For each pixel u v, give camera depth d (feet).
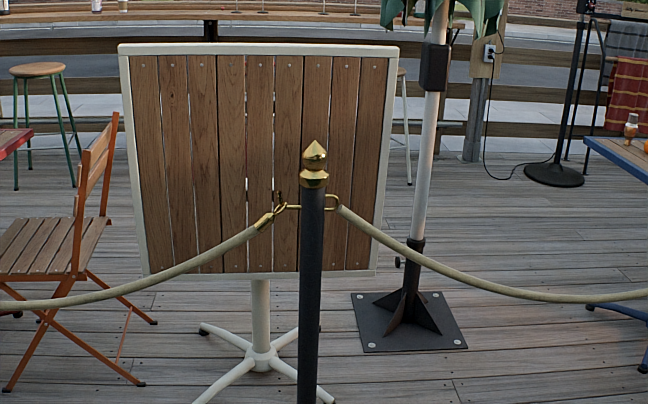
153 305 7.478
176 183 5.001
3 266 5.305
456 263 8.896
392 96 4.857
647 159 6.422
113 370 6.241
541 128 13.843
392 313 7.532
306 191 3.723
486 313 7.645
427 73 6.008
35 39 11.868
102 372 6.194
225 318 7.309
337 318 7.429
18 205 10.131
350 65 4.688
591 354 6.843
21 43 11.867
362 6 12.113
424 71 6.037
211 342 6.835
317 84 4.732
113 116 6.019
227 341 6.639
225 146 4.894
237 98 4.705
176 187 5.019
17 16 10.742
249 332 7.068
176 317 7.265
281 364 6.174
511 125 13.743
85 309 7.287
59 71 10.413
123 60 4.426
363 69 4.717
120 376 6.159
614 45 12.564
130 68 4.469
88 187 5.372
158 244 5.271
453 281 8.393
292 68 4.641
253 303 6.010
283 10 11.948
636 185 12.541
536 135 13.909
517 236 9.854
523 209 10.958
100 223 6.275
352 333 7.141
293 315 7.448
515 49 12.961
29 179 11.315
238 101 4.719
